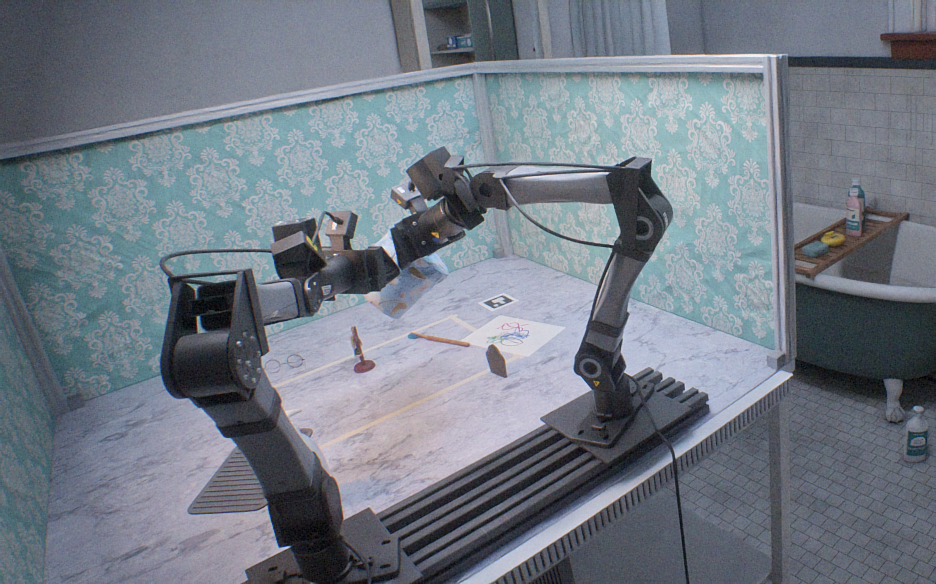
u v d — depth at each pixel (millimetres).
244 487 1002
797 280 2361
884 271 2876
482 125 1927
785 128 1174
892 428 2352
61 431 1174
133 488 1000
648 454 1064
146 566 828
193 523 919
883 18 2675
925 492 2006
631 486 994
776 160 1184
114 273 1307
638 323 1536
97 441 1138
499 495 932
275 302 719
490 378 1336
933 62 2564
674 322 1527
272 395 658
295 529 748
